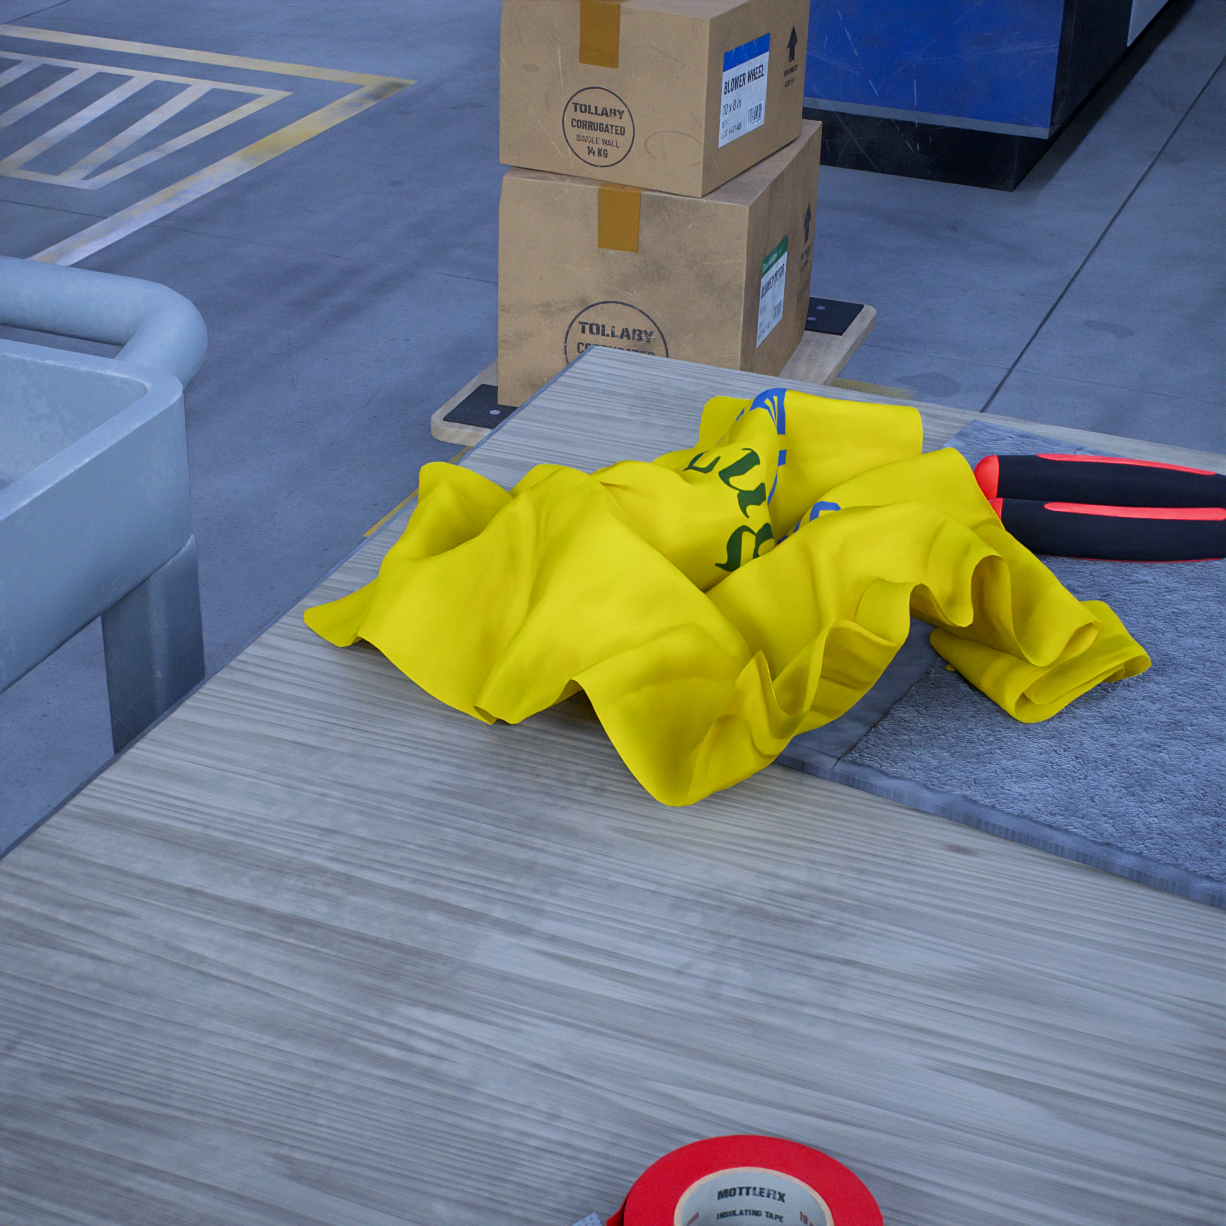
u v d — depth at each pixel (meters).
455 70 4.541
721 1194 0.554
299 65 4.544
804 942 0.667
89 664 2.404
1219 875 0.694
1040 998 0.646
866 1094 0.608
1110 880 0.699
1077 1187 0.578
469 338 3.259
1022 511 0.874
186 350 0.994
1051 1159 0.587
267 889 0.684
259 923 0.668
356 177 3.910
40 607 0.847
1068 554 0.877
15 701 2.333
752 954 0.661
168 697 0.958
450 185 3.883
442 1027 0.628
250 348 3.204
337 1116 0.595
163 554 0.925
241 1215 0.562
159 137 4.089
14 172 3.887
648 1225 0.535
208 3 4.981
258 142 4.076
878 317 3.374
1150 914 0.684
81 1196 0.566
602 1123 0.595
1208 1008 0.644
